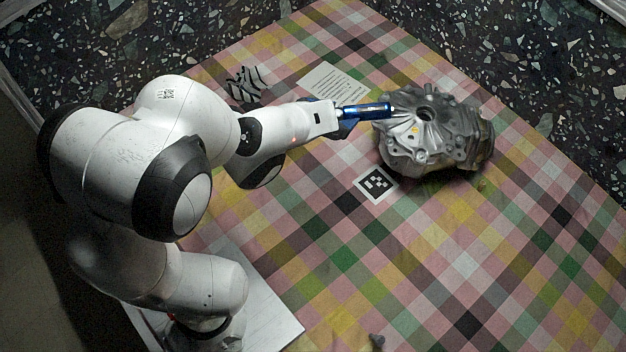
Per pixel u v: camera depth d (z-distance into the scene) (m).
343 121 0.918
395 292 1.030
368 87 1.385
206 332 0.828
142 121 0.432
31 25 0.906
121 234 0.425
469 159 1.101
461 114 1.096
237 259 1.058
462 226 1.122
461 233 1.111
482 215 1.139
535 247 1.085
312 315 1.001
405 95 1.136
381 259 1.076
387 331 0.979
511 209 1.147
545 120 1.240
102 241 0.411
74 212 0.424
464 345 0.955
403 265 1.067
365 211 1.148
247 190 1.183
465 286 1.034
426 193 1.177
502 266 1.059
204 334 0.827
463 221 1.130
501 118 1.321
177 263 0.553
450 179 1.200
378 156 1.242
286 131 0.732
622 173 1.080
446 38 1.392
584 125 1.118
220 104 0.523
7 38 0.875
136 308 1.001
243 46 1.495
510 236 1.104
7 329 1.600
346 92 1.371
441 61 1.455
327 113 0.782
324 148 1.257
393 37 1.520
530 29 1.090
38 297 1.695
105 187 0.373
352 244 1.099
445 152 1.027
